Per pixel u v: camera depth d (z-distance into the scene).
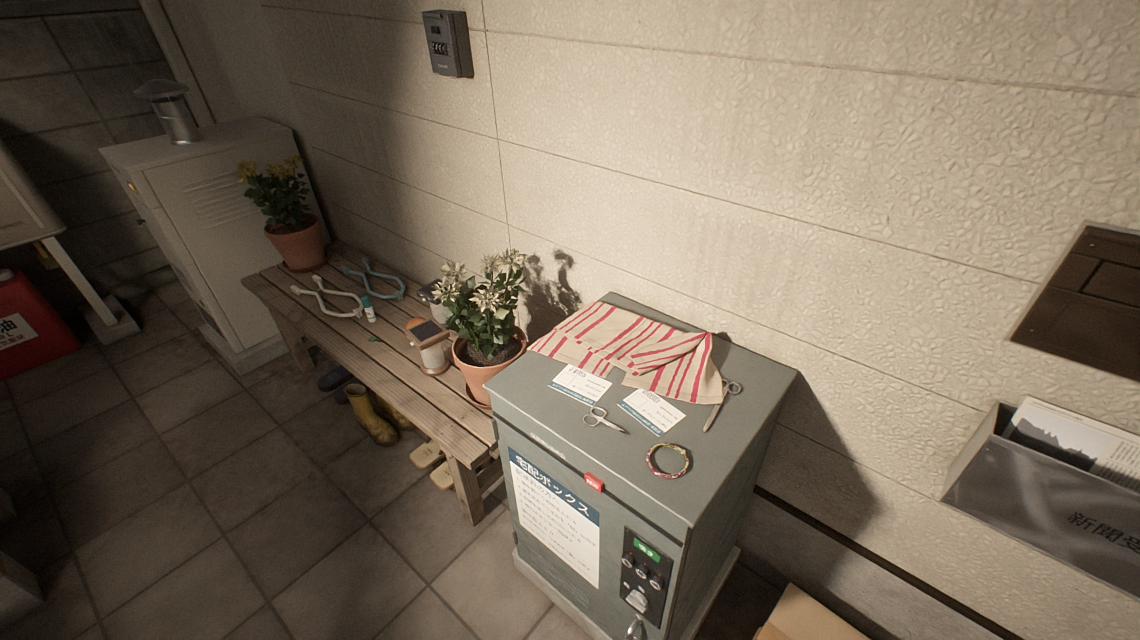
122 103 2.237
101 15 2.091
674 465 0.783
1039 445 0.722
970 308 0.716
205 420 1.851
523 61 1.027
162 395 1.960
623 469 0.779
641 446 0.814
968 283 0.703
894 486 0.943
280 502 1.569
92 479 1.655
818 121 0.726
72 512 1.560
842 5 0.644
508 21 1.003
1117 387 0.653
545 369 0.967
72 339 2.171
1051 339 0.666
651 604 0.924
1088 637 0.843
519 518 1.177
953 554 0.932
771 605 1.297
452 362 1.455
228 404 1.914
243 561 1.421
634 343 1.013
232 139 1.766
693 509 0.722
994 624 0.945
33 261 2.211
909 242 0.726
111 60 2.161
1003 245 0.656
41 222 1.941
